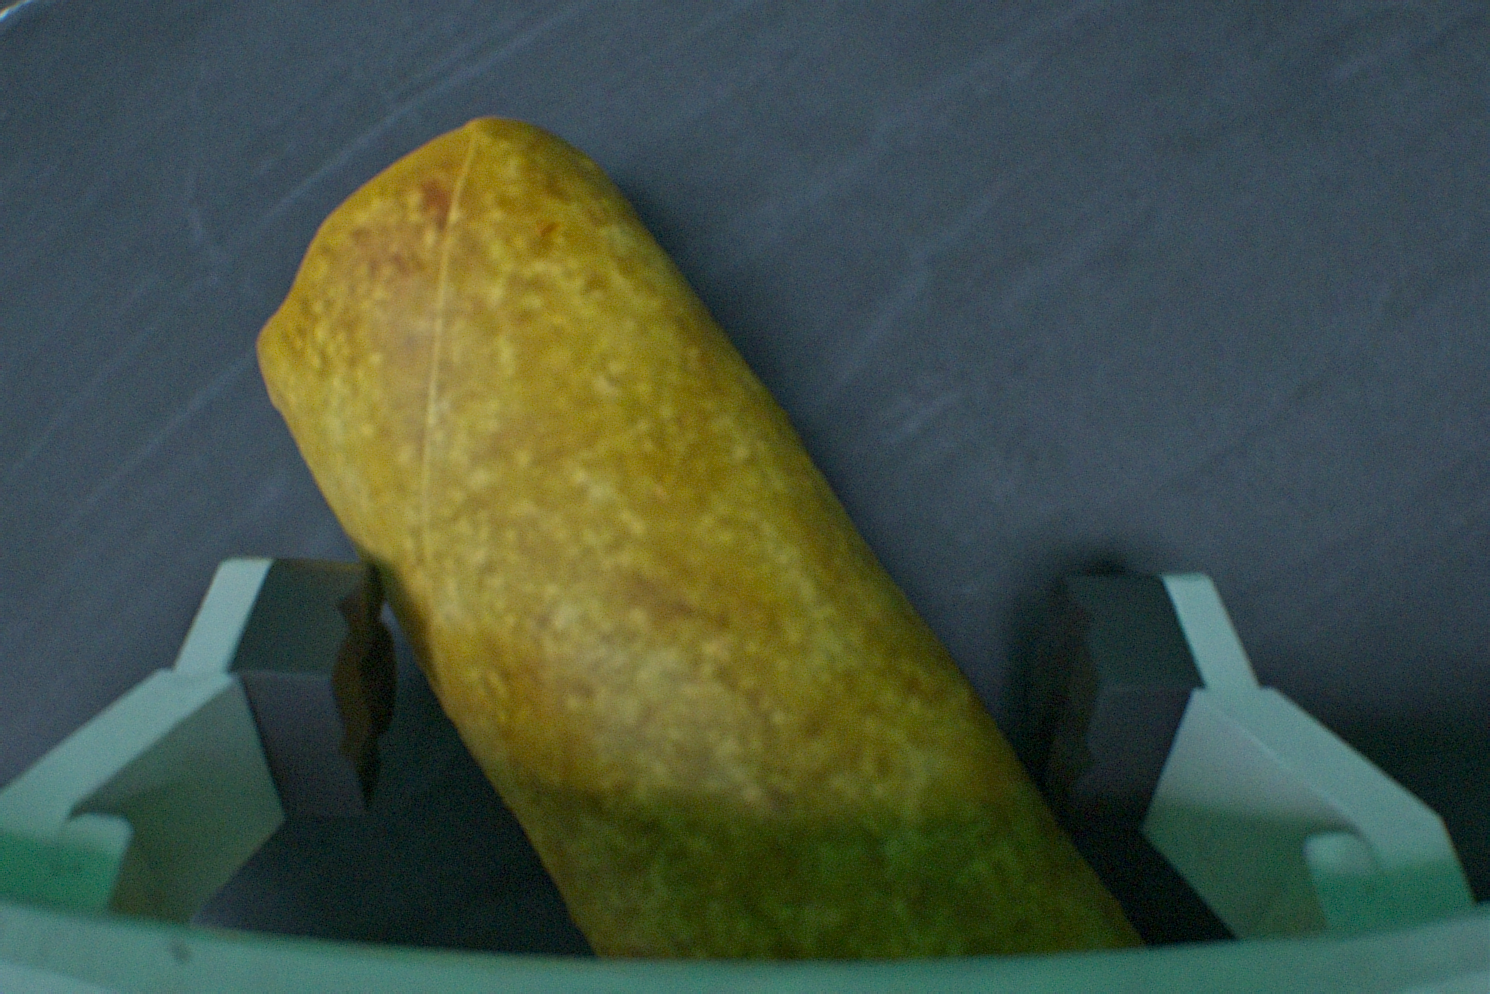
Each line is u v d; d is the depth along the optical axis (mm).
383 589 115
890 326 144
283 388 118
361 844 146
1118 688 99
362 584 107
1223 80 142
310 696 99
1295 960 68
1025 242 143
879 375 144
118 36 163
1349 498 136
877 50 148
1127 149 143
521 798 110
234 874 147
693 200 149
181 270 157
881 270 145
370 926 144
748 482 110
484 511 107
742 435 113
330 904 145
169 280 157
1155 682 99
